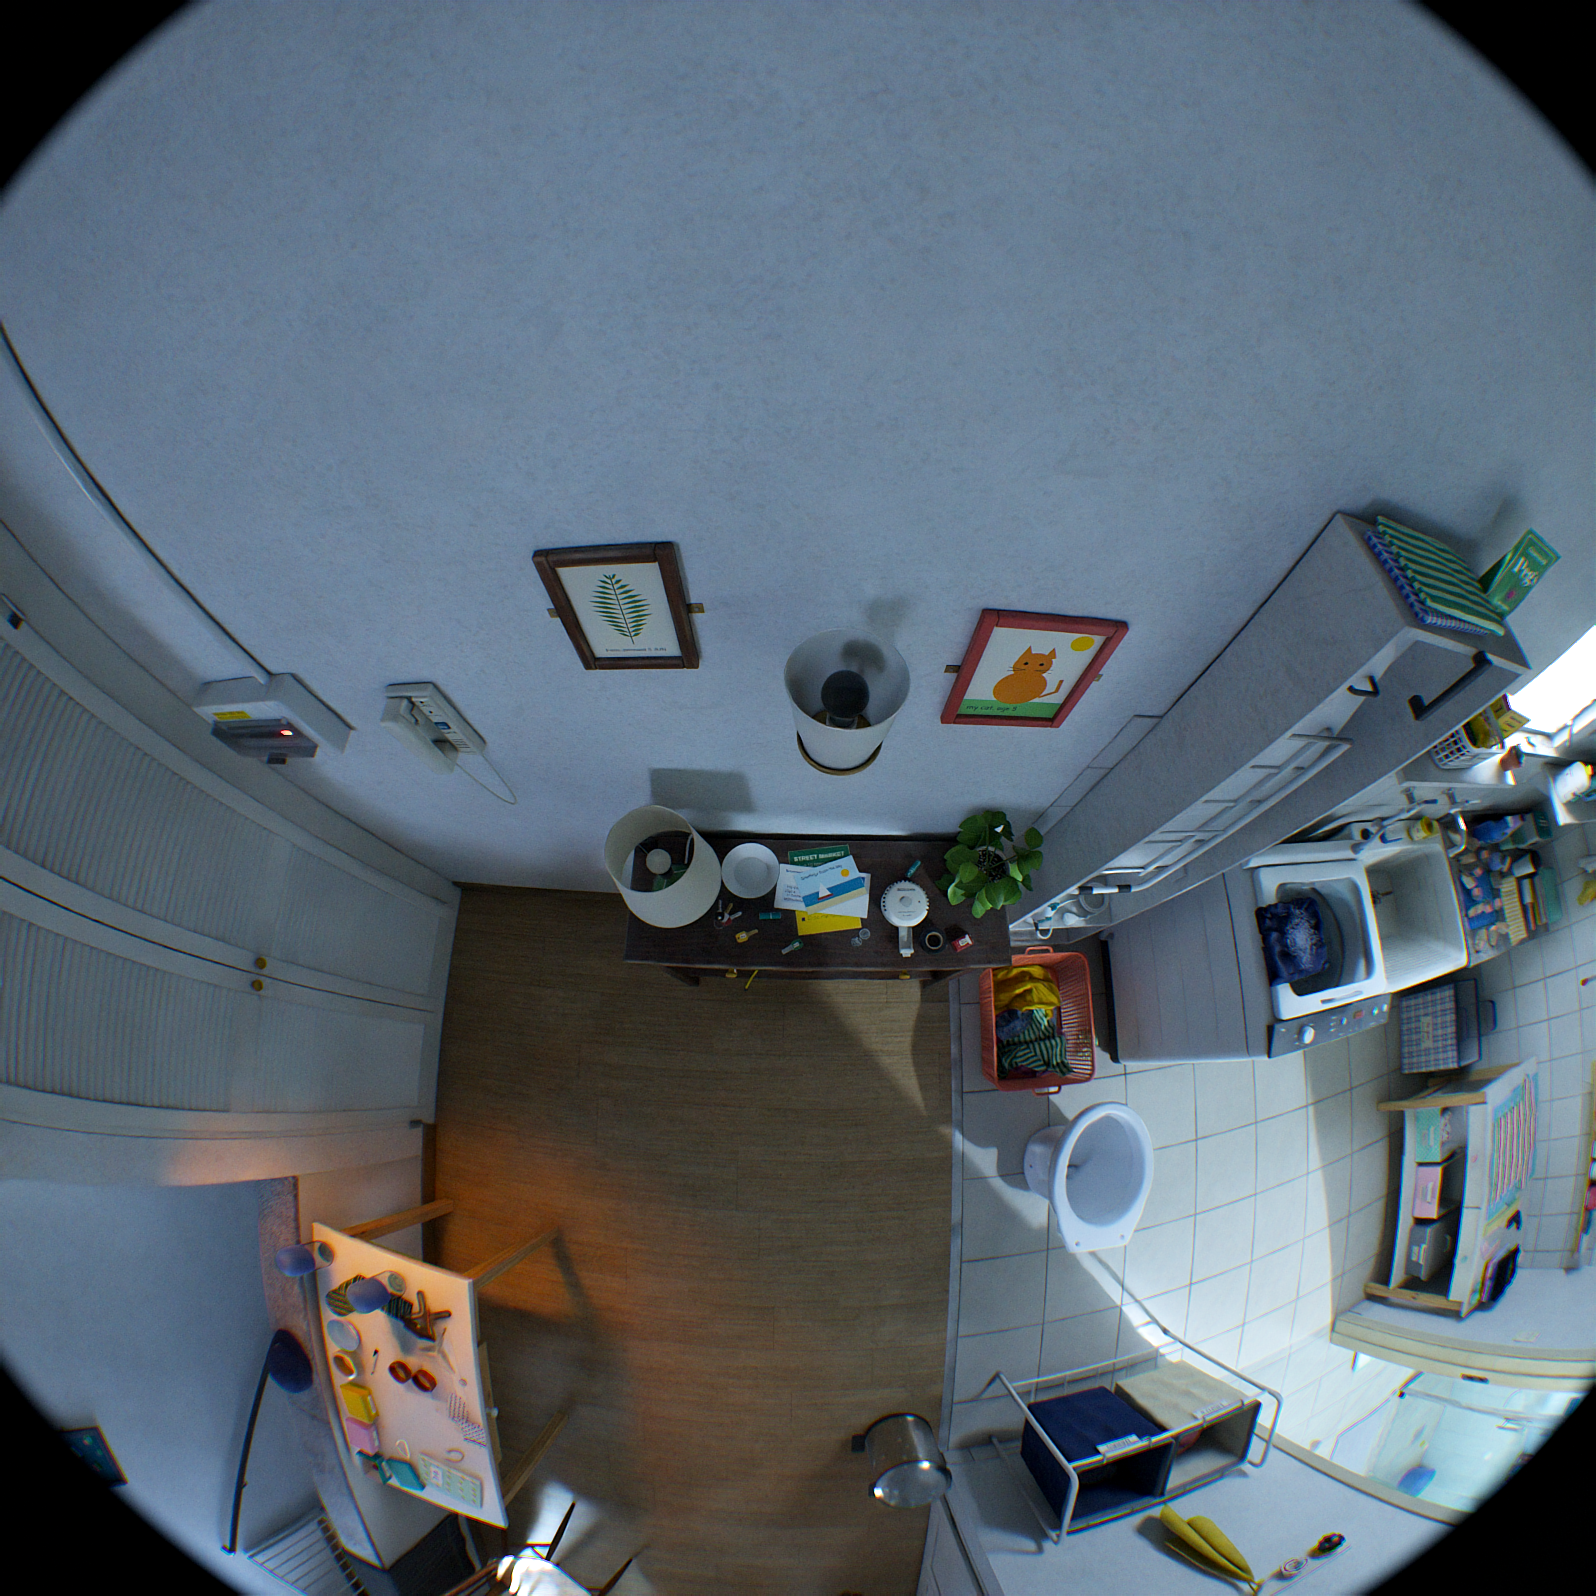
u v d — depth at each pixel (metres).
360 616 0.701
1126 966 1.865
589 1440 1.203
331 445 0.442
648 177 0.271
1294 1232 1.500
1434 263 0.174
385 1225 1.223
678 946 1.342
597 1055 1.931
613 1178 1.737
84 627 0.550
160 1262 0.804
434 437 0.464
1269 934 1.165
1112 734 0.996
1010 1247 1.627
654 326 0.392
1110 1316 1.455
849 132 0.244
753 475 0.544
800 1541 0.974
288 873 1.208
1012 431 0.480
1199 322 0.339
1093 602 0.690
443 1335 0.897
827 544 0.630
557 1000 2.012
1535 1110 0.938
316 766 1.162
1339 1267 1.360
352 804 1.385
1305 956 1.128
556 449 0.500
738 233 0.320
